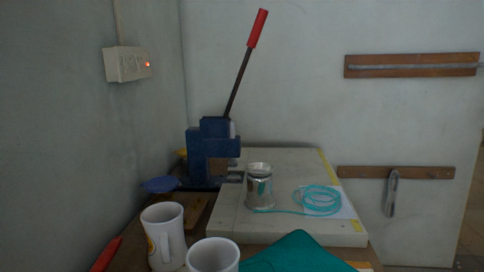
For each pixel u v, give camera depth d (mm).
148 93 900
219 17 1201
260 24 782
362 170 1322
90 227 605
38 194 468
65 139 531
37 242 466
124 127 750
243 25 1202
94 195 619
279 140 1336
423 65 1071
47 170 487
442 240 1408
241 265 587
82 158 580
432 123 1245
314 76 1236
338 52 1197
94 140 620
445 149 1273
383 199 1373
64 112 528
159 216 615
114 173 701
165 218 621
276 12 1174
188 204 840
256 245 652
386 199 1372
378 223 1414
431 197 1347
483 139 3620
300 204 754
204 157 903
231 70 1262
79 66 569
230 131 885
